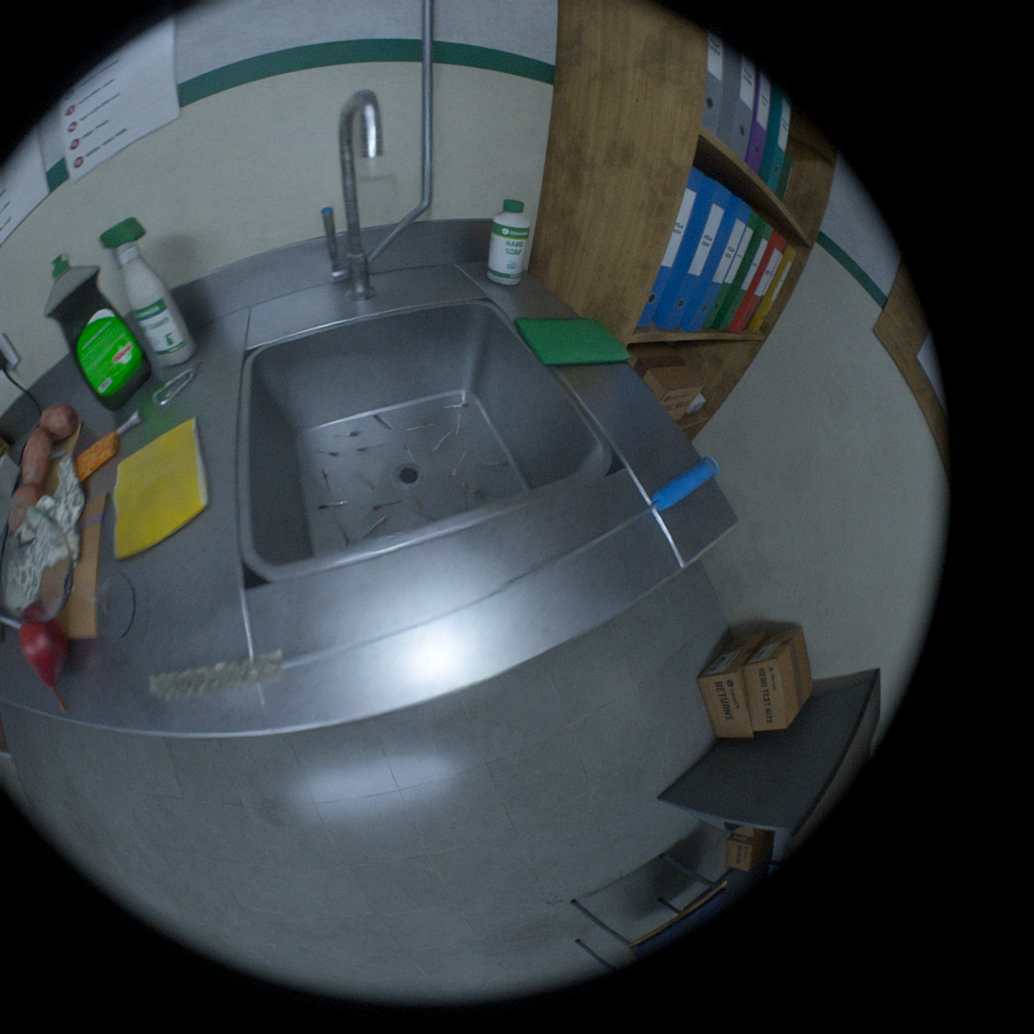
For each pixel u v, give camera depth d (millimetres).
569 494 288
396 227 424
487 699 915
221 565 250
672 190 223
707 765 587
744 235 291
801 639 510
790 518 644
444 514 475
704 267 365
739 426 826
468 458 525
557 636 223
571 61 173
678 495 265
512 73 229
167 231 308
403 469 514
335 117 267
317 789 722
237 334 434
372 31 136
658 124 165
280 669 195
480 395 580
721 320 488
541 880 476
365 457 526
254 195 334
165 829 455
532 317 444
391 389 552
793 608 607
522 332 410
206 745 750
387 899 450
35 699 120
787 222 240
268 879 439
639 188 267
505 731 851
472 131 333
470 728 863
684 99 100
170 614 221
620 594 238
